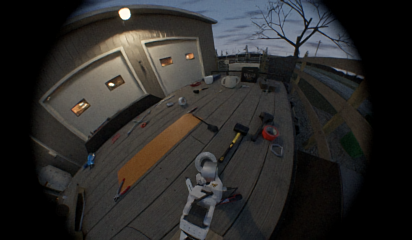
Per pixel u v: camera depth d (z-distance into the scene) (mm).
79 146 1140
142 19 1121
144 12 973
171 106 1086
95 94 1347
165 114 948
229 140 498
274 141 407
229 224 193
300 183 193
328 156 250
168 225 211
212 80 1505
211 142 517
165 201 299
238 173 345
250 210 213
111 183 373
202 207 99
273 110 606
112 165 505
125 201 286
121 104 2168
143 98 1210
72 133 914
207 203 110
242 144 455
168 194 325
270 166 318
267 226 142
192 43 3047
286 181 238
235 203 252
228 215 222
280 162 312
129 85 2133
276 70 1887
